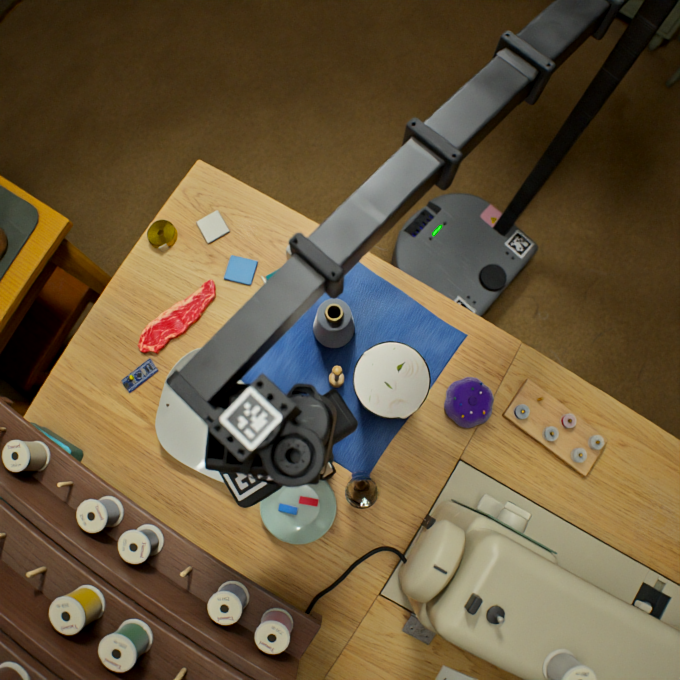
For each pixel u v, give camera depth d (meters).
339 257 0.385
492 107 0.411
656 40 1.695
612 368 1.500
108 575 0.445
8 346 1.065
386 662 0.660
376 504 0.706
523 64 0.421
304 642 0.499
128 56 1.733
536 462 0.716
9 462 0.491
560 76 1.716
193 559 0.516
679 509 0.699
